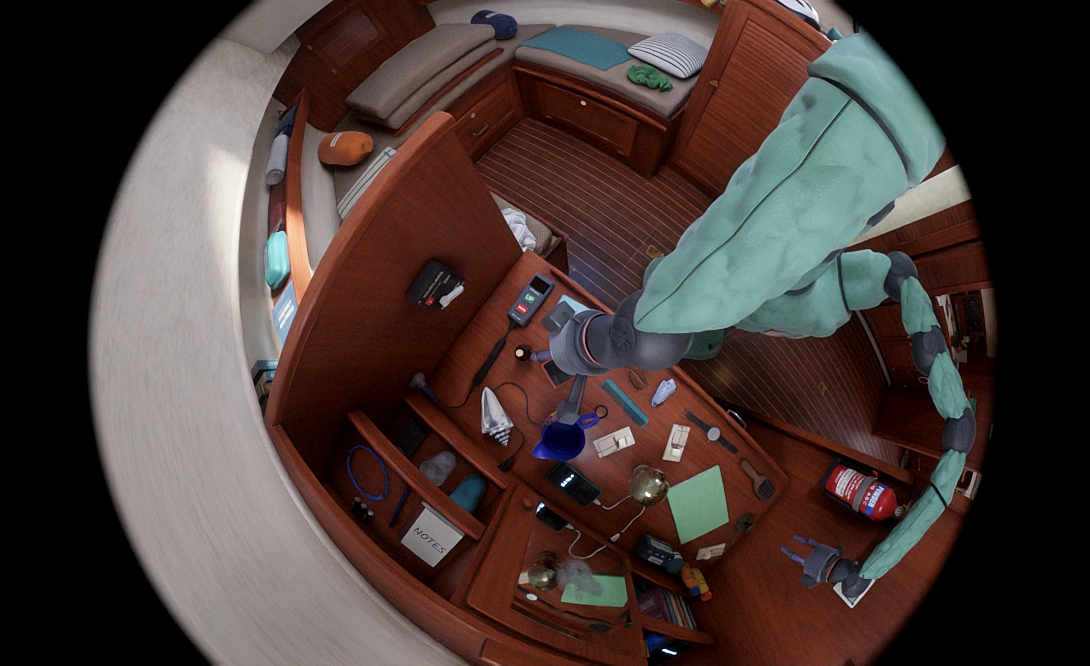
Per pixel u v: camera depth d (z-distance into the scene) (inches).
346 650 4.51
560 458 22.09
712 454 24.68
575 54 32.69
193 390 5.34
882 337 39.05
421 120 37.67
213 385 6.87
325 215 37.92
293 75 18.83
